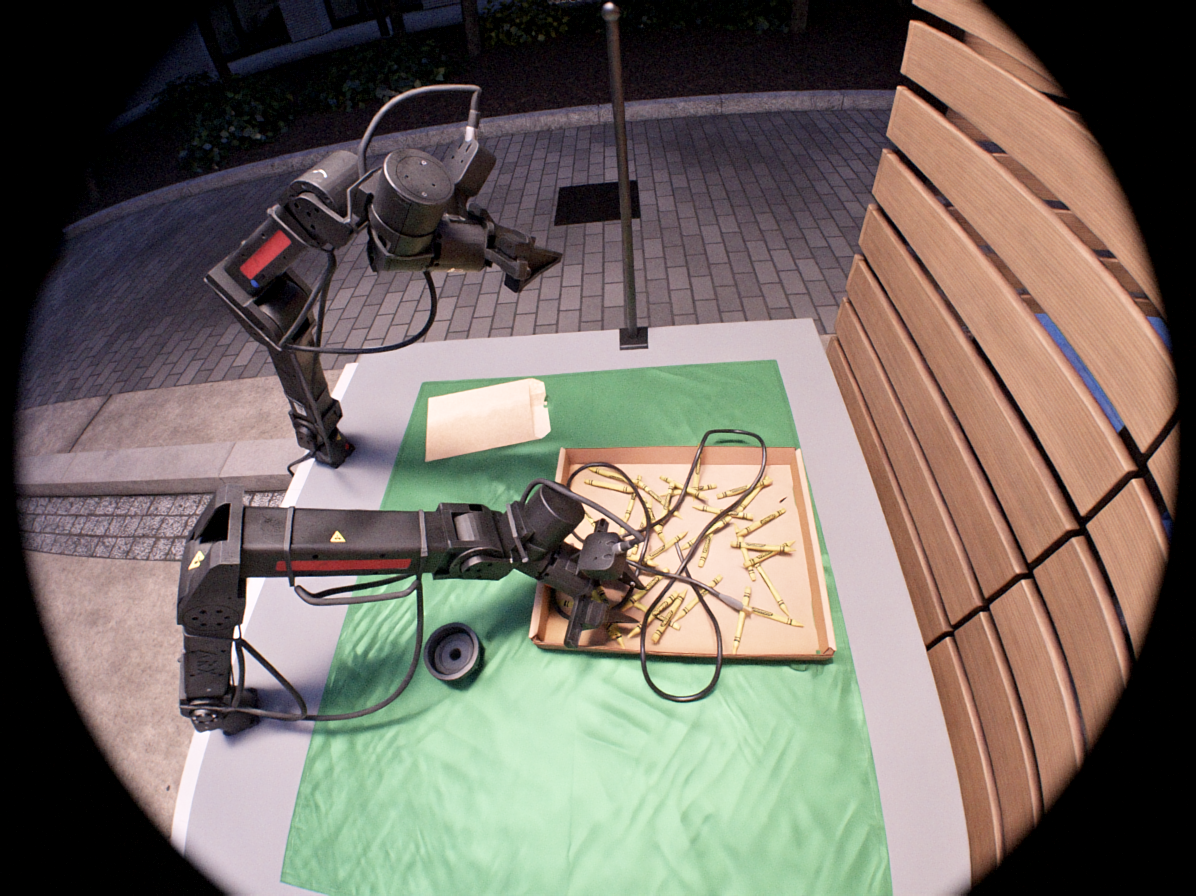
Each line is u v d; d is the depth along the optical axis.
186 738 1.373
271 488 1.938
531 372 1.022
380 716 0.639
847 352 1.144
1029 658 0.571
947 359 0.750
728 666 0.638
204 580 0.381
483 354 1.073
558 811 0.554
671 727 0.600
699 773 0.565
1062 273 0.495
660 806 0.548
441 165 0.431
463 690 0.652
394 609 0.734
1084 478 0.486
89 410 2.473
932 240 0.758
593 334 1.076
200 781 0.592
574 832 0.539
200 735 0.636
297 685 0.673
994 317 0.628
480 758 0.598
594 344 1.055
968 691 0.717
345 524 0.466
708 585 0.697
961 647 0.728
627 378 0.981
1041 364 0.546
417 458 0.911
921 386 0.834
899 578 0.681
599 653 0.666
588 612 0.593
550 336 1.087
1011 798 0.566
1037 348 0.551
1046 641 0.543
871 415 1.071
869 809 0.516
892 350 0.929
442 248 0.486
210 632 0.432
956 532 0.765
